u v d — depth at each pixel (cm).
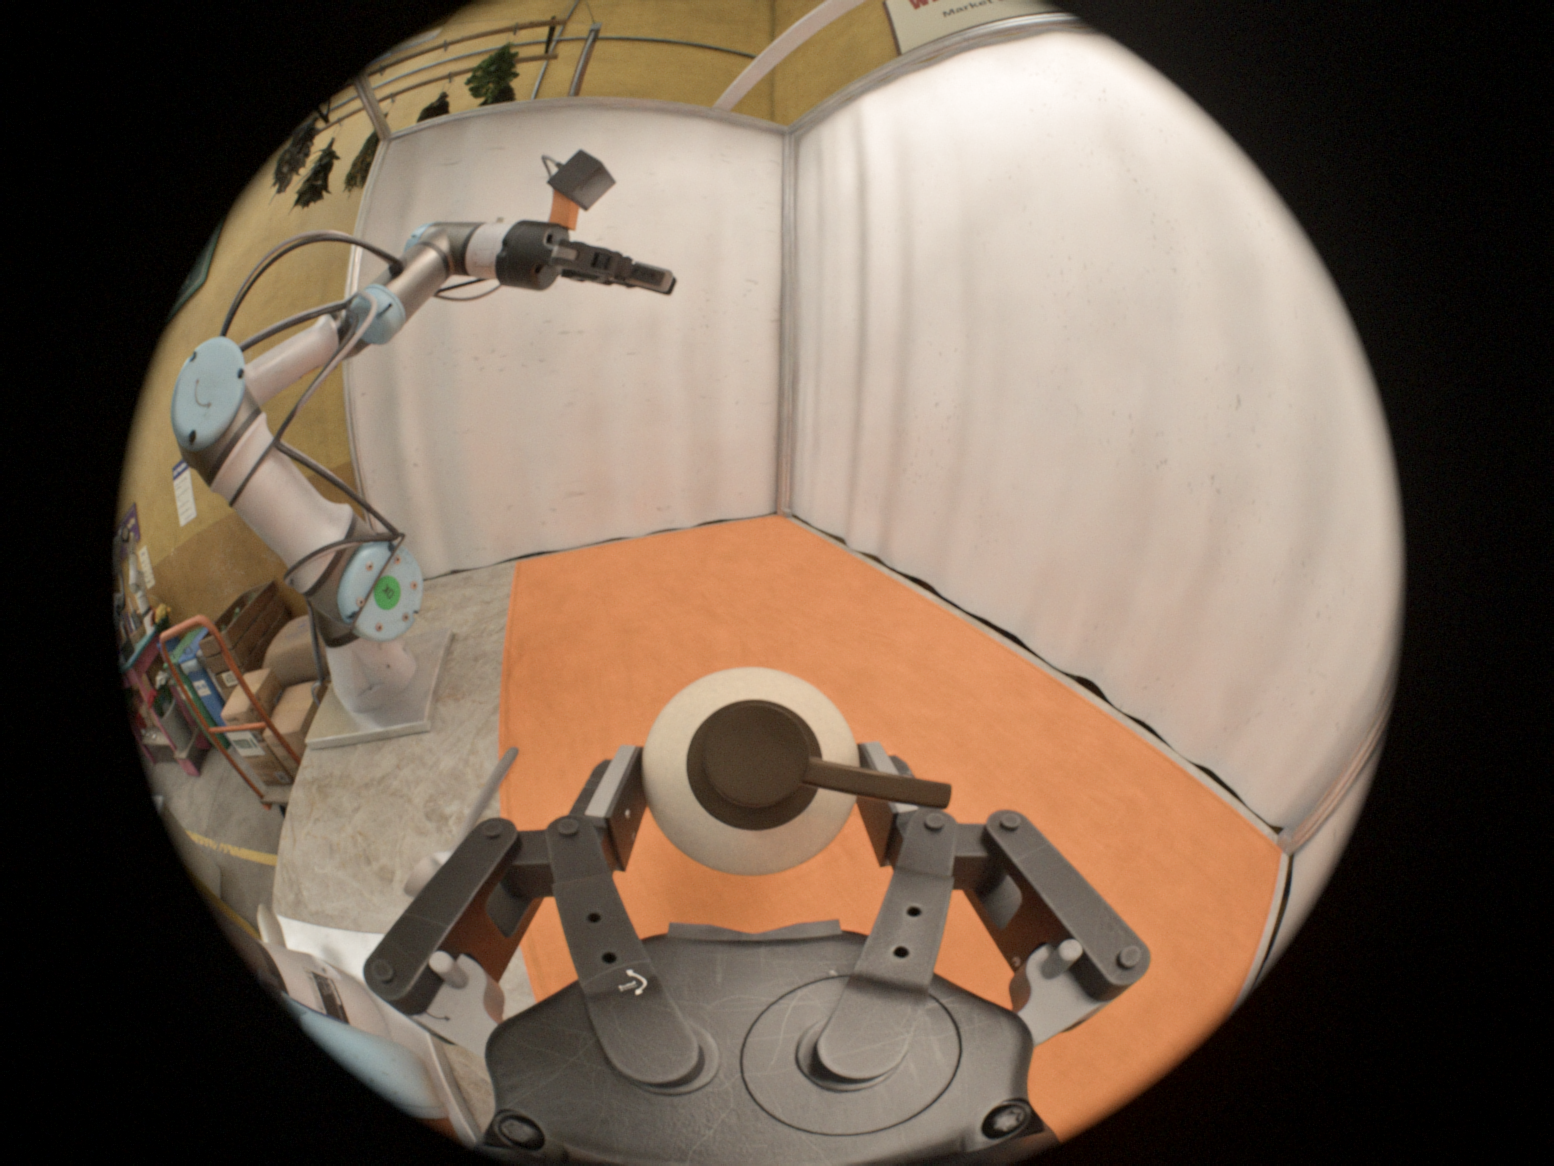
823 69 63.5
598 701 37.6
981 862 6.5
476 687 37.3
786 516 91.6
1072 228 23.3
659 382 70.8
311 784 18.1
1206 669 22.5
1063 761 28.4
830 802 9.9
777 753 6.4
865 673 42.7
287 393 65.3
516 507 67.8
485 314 48.8
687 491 82.0
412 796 22.8
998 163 25.0
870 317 56.3
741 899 20.6
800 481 89.5
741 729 6.6
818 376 73.8
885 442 63.8
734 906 20.1
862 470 68.4
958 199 34.3
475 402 54.8
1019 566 46.2
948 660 44.2
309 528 16.2
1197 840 14.3
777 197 60.3
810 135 48.7
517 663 41.9
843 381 68.6
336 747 23.7
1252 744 15.2
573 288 53.9
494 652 43.5
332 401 82.4
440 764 26.9
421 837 19.6
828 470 78.8
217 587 58.5
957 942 16.0
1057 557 40.4
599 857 6.5
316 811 16.0
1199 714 22.5
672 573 64.8
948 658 44.6
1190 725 23.5
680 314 65.5
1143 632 30.3
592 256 23.1
